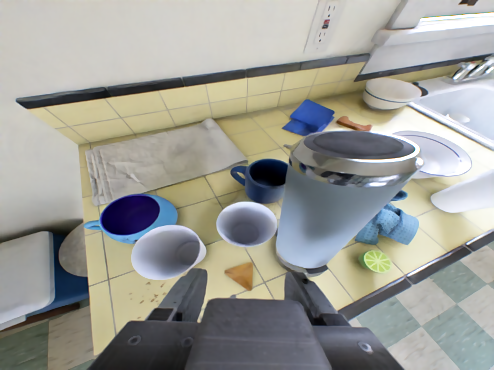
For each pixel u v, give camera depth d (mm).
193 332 61
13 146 376
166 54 323
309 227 142
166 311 75
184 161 388
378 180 88
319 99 567
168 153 401
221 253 285
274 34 357
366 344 59
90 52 285
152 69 337
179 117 444
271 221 229
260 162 295
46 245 626
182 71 359
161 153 400
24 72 279
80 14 246
